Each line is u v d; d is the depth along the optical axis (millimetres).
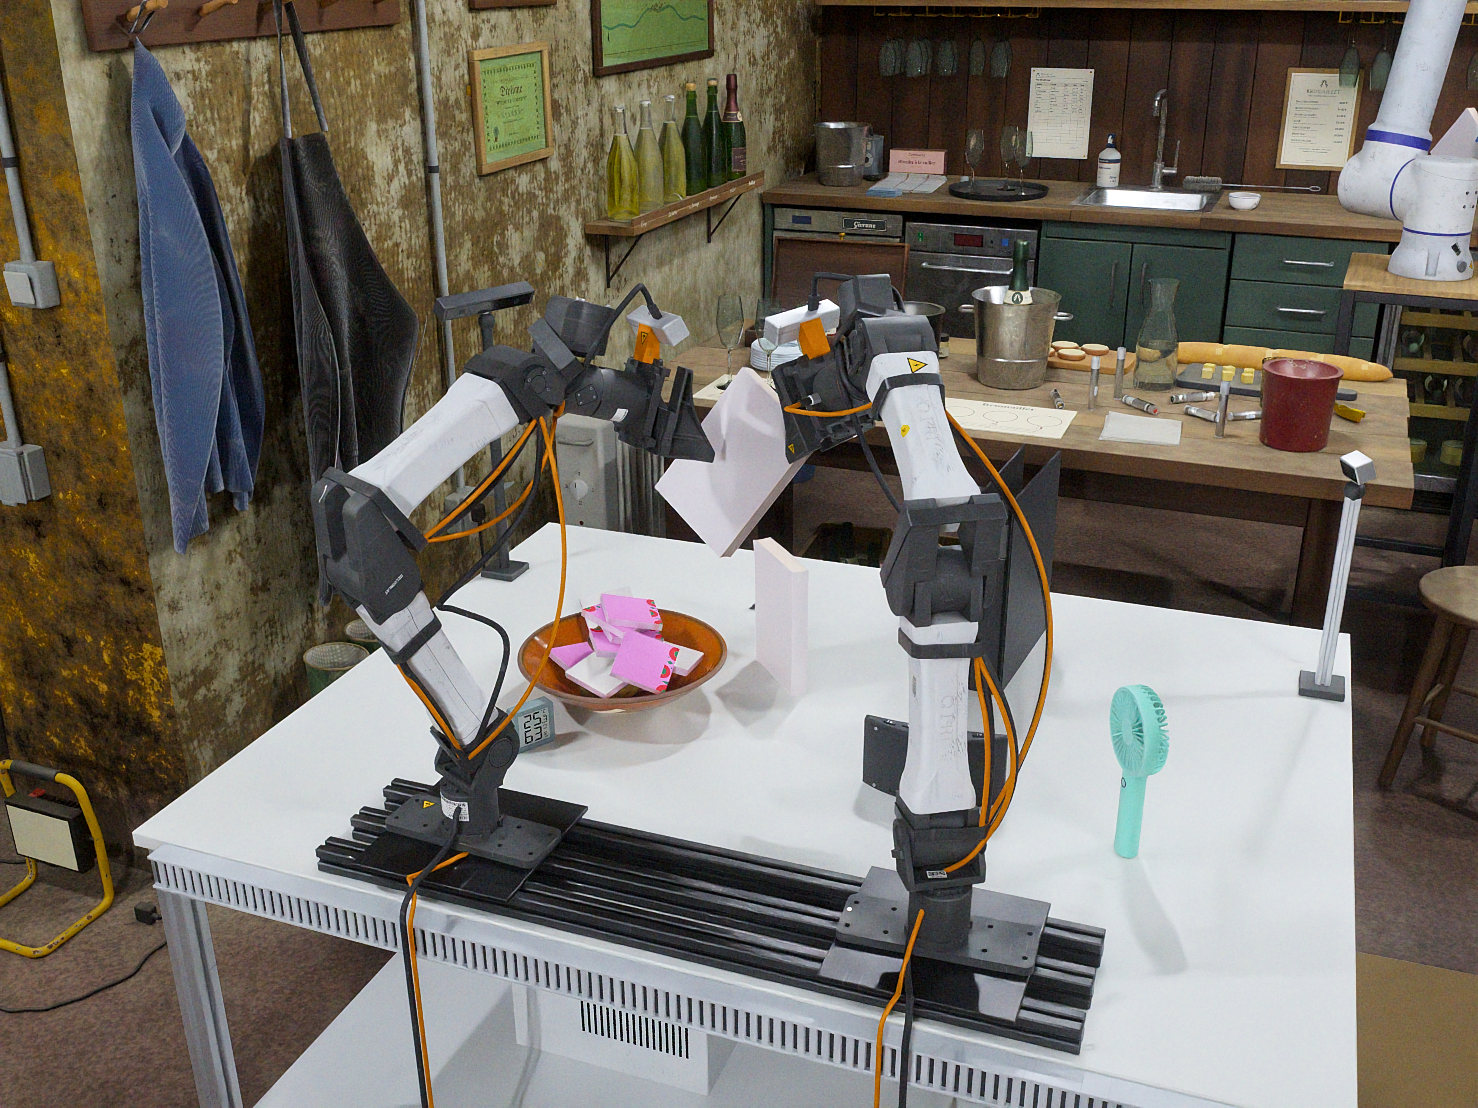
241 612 2856
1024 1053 1374
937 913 1429
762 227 5156
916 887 1424
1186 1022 1409
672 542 2555
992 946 1447
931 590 1348
